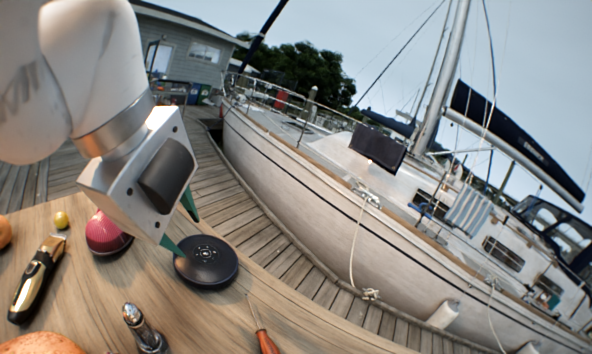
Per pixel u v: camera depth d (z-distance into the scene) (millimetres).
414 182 2050
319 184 2102
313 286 1456
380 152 1757
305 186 2236
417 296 1593
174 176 146
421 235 1527
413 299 1626
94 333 125
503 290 1072
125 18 57
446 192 1878
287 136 2884
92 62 51
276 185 2590
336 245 2078
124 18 57
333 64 45586
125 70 76
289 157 2370
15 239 108
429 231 1759
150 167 130
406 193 2091
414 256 1577
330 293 1438
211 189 2157
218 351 207
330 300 1373
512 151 2048
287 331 278
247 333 252
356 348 273
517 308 959
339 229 2013
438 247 1439
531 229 1826
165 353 166
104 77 64
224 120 3986
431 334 1191
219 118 5319
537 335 779
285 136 2836
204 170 2482
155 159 135
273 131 2844
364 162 2350
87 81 54
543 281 1524
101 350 114
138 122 103
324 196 2073
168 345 179
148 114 112
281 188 2526
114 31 55
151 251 304
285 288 363
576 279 815
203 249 331
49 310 96
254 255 1548
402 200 2110
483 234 1632
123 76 76
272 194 2688
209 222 1682
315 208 2170
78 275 170
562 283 953
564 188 1480
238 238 1654
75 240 211
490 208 1188
